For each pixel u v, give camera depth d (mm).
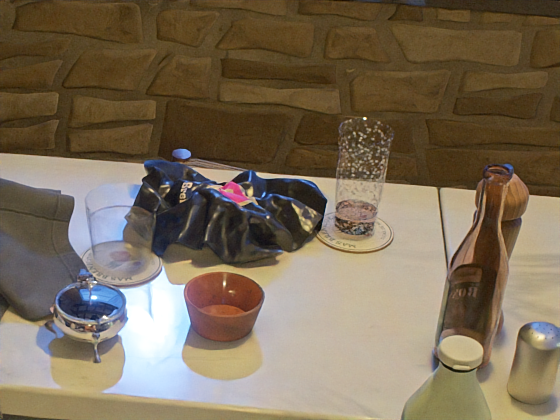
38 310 1489
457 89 3331
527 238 1628
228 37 3337
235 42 3339
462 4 3214
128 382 1402
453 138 3400
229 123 3471
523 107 3322
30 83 3485
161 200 1639
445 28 3245
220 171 1755
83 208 1680
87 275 1467
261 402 1376
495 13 3199
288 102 3408
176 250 1603
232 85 3407
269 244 1606
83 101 3493
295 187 1664
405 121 3400
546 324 1350
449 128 3386
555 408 1367
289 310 1506
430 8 3223
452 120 3380
